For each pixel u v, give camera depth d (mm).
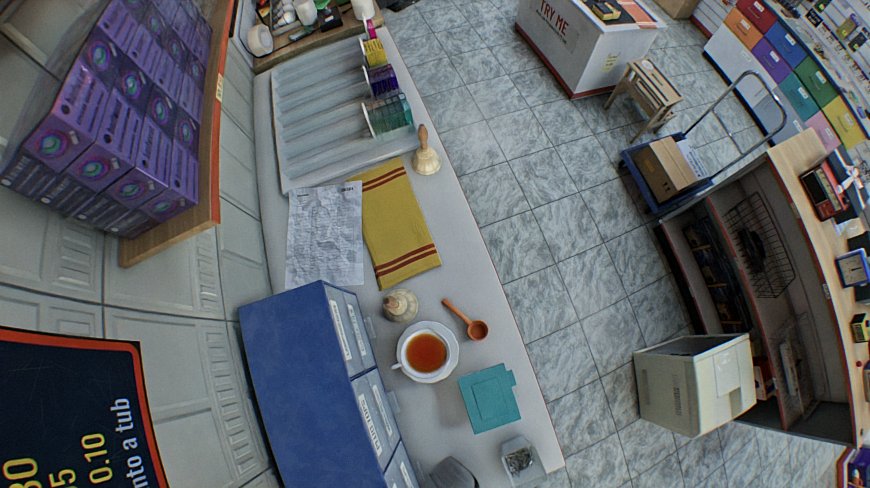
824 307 660
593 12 1347
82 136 159
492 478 558
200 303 460
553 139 1797
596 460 1212
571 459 1233
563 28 1596
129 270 320
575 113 1849
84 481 139
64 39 188
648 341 1375
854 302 479
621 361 1364
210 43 421
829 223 586
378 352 672
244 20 984
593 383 1348
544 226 1631
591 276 1521
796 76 1164
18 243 158
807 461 860
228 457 364
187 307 422
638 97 1507
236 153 757
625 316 1434
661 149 1344
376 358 668
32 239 177
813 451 870
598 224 1606
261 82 988
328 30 1013
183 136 309
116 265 298
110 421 206
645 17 1324
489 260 717
